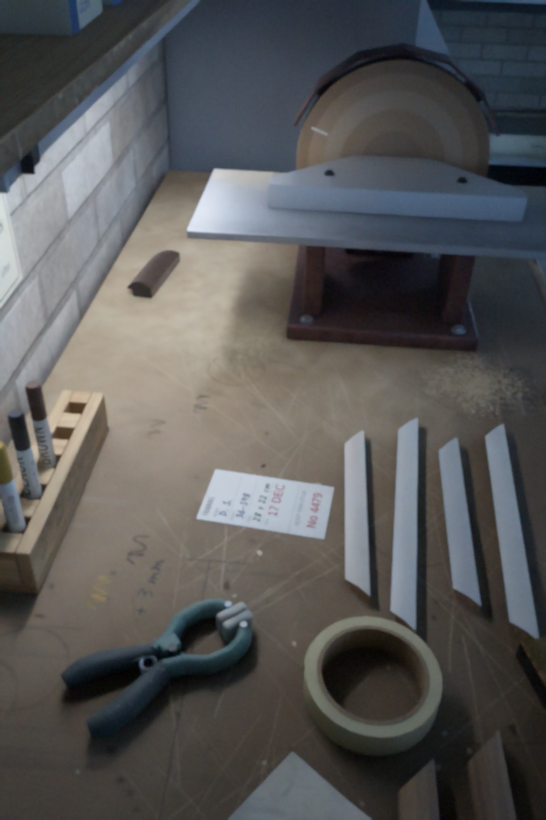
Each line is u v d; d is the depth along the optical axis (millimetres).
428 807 478
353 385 878
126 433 798
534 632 593
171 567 652
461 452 785
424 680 546
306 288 942
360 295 1009
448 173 926
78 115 553
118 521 694
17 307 801
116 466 755
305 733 533
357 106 945
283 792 499
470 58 3756
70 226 946
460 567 647
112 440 788
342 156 984
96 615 610
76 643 588
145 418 819
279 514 705
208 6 1315
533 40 3682
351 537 673
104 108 1048
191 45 1355
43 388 859
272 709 547
